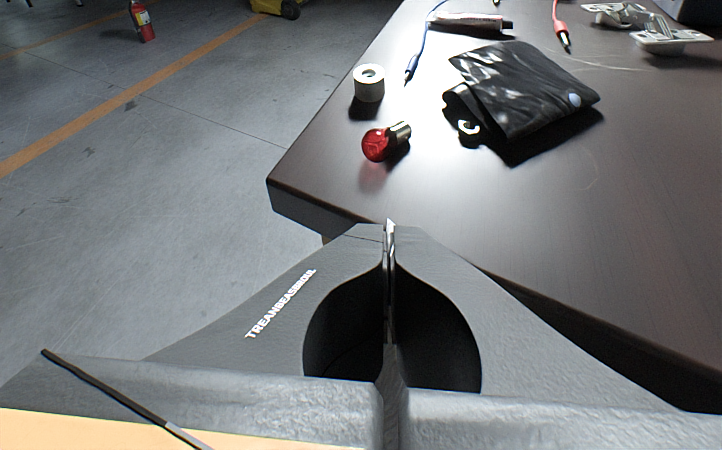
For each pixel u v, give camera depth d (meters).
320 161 0.237
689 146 0.229
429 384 0.061
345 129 0.266
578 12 0.451
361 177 0.222
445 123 0.265
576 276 0.160
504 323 0.054
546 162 0.224
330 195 0.211
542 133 0.249
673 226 0.179
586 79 0.308
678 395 0.138
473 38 0.400
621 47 0.358
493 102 0.255
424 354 0.063
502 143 0.242
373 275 0.070
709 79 0.296
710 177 0.205
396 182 0.217
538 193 0.203
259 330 0.051
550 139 0.243
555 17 0.441
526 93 0.259
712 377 0.127
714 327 0.140
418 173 0.222
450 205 0.199
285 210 0.229
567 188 0.205
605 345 0.145
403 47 0.390
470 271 0.069
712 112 0.258
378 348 0.068
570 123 0.256
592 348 0.149
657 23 0.348
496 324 0.053
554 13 0.445
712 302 0.148
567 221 0.186
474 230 0.184
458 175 0.219
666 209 0.188
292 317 0.054
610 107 0.270
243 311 0.056
